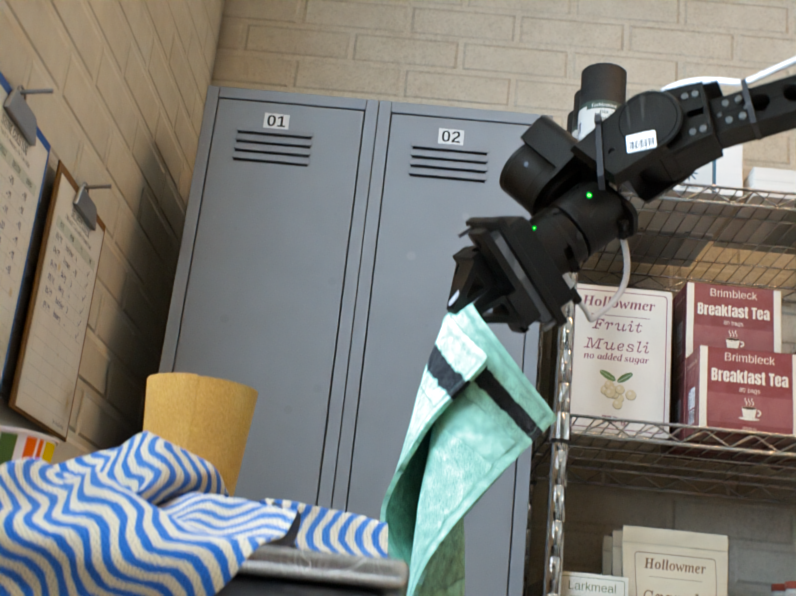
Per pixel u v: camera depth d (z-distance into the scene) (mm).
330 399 1667
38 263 1353
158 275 2021
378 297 1715
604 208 943
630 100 940
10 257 1253
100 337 1698
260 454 1641
